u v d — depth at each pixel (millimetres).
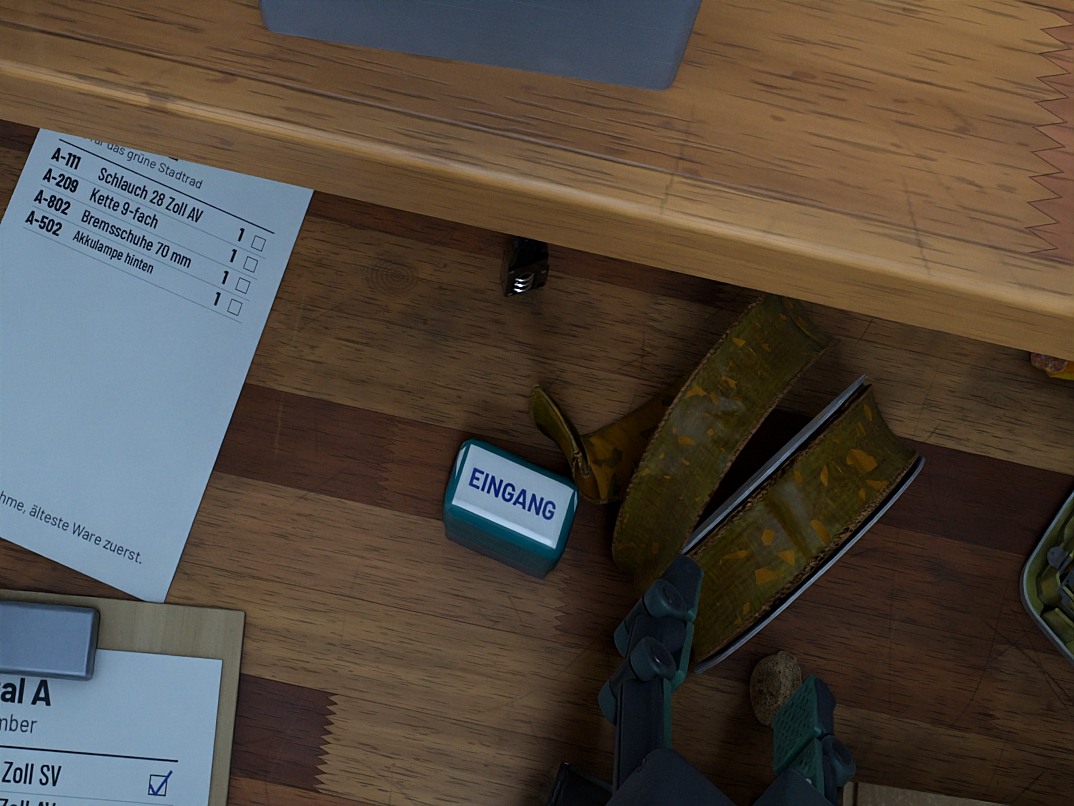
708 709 763
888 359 811
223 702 741
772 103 267
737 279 278
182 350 781
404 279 799
